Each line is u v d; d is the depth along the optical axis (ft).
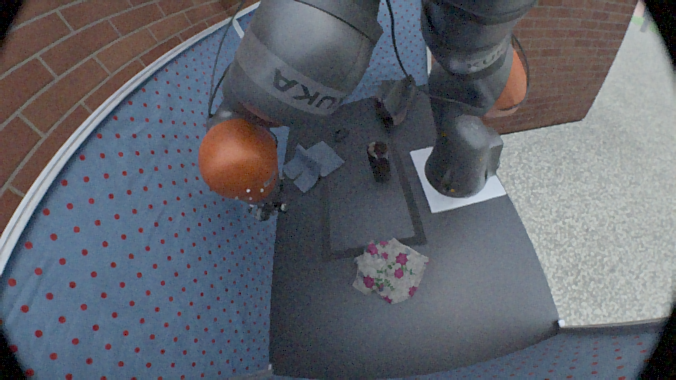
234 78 0.581
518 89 0.964
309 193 2.816
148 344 0.762
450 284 1.641
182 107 1.476
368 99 3.683
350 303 1.847
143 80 1.041
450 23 0.497
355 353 1.551
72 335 0.413
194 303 1.197
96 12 0.803
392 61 3.136
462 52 0.681
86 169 0.691
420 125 2.892
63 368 0.305
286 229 2.594
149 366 0.701
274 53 0.476
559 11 2.102
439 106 1.516
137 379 0.598
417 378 1.215
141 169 1.053
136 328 0.740
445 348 1.338
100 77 0.966
